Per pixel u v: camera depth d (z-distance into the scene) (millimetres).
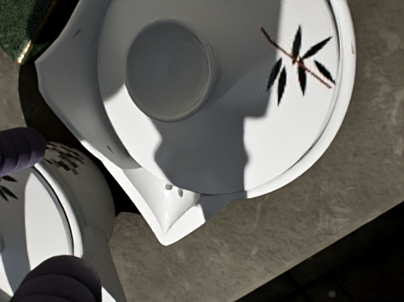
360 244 1003
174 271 204
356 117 150
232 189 116
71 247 153
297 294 1110
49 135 217
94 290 67
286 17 96
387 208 155
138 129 122
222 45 102
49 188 150
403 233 955
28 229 153
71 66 119
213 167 115
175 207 140
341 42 98
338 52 97
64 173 165
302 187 166
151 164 125
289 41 97
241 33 100
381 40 141
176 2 105
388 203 154
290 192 168
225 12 100
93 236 166
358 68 146
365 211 157
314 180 163
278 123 104
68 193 156
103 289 160
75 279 64
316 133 103
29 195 151
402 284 984
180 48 97
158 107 95
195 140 113
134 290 219
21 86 217
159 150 121
